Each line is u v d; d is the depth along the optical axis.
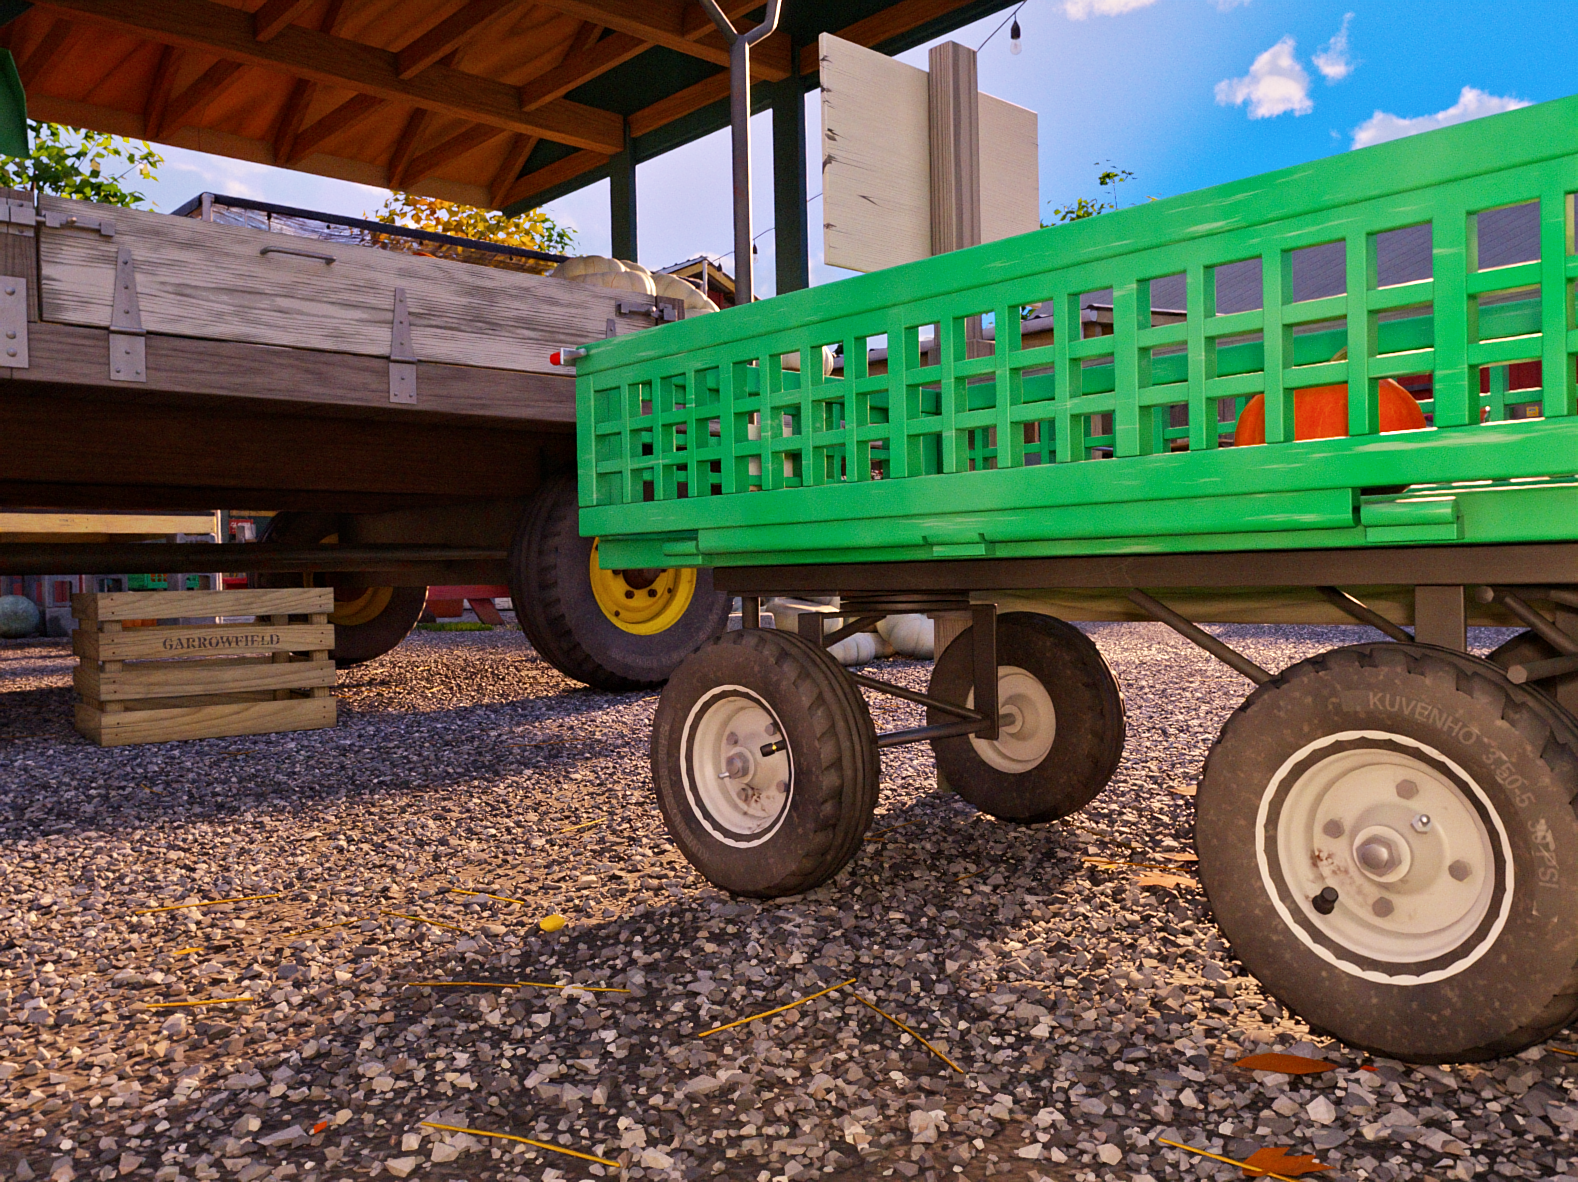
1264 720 0.815
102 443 2.970
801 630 1.280
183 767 2.205
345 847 1.494
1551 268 0.672
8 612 8.280
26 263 2.238
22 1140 0.725
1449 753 0.739
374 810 1.722
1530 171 0.678
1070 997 0.929
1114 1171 0.659
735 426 1.146
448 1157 0.686
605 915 1.179
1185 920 1.105
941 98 1.782
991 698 1.486
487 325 2.846
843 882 1.261
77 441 2.935
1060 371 0.893
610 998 0.942
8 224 2.219
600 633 3.300
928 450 1.673
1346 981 0.785
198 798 1.877
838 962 1.015
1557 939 0.697
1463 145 0.699
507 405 2.879
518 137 5.736
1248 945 0.827
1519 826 0.711
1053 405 0.899
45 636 8.534
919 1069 0.799
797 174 4.445
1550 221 0.672
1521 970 0.711
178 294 2.408
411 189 5.687
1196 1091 0.758
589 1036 0.869
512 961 1.031
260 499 4.199
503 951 1.072
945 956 1.018
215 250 2.453
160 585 12.301
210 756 2.312
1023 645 1.499
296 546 3.791
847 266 1.693
